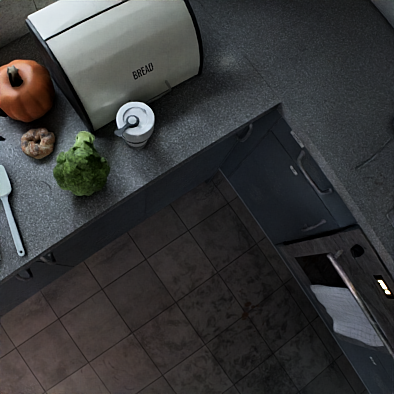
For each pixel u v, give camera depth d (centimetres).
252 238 173.1
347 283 99.3
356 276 101.6
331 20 90.6
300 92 85.6
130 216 122.9
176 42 70.0
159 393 157.9
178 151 79.5
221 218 172.8
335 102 86.4
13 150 75.6
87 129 78.0
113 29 63.7
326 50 88.7
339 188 85.1
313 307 171.5
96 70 65.2
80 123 78.1
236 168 145.3
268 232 154.6
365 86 88.4
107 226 112.9
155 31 66.7
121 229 136.3
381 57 90.7
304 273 136.2
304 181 104.0
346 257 100.8
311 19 89.8
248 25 87.0
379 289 94.0
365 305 98.8
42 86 69.6
